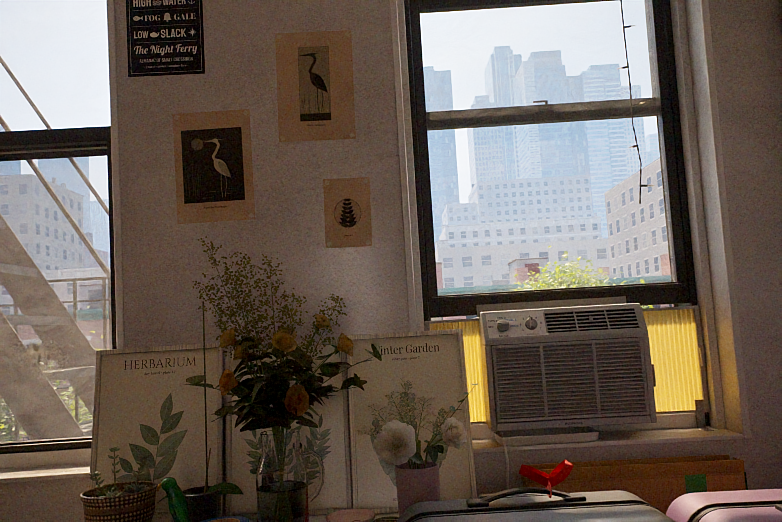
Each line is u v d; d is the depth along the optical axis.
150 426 1.747
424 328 1.931
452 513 1.311
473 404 1.905
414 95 1.991
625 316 1.814
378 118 1.852
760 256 1.813
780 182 1.829
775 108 1.845
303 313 1.811
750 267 1.811
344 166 1.842
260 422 1.532
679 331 1.922
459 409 1.613
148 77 1.866
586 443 1.771
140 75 1.866
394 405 1.653
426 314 1.937
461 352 1.768
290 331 1.624
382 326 1.806
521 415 1.769
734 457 1.712
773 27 1.863
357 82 1.861
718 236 1.836
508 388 1.777
